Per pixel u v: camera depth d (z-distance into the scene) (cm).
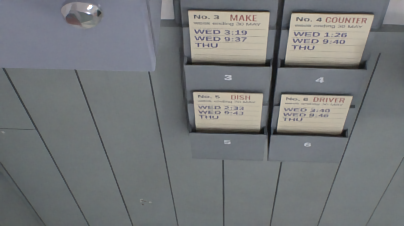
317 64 86.9
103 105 104.7
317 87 90.1
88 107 105.5
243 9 78.8
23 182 134.3
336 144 100.8
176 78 96.6
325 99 91.7
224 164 122.3
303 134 100.6
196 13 79.0
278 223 149.1
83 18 61.0
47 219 153.5
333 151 103.0
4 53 73.4
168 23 84.2
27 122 110.9
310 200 136.1
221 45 84.3
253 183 129.6
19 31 69.6
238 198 136.9
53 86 100.2
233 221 149.2
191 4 78.4
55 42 71.1
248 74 87.9
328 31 80.8
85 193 138.1
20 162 125.6
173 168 124.9
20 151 121.2
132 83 98.4
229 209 142.7
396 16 81.6
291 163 120.7
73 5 60.3
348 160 118.5
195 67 87.0
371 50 86.8
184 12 79.8
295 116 96.0
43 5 65.5
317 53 84.8
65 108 106.1
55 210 148.0
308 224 148.8
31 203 144.7
